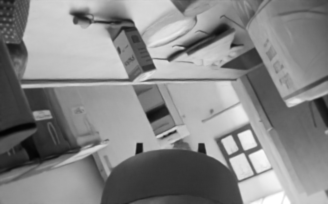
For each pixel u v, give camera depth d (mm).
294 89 433
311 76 367
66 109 2158
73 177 2368
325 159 1599
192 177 168
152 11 487
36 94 1991
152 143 3155
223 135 4617
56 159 1859
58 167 2289
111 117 2798
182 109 4853
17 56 336
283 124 1673
